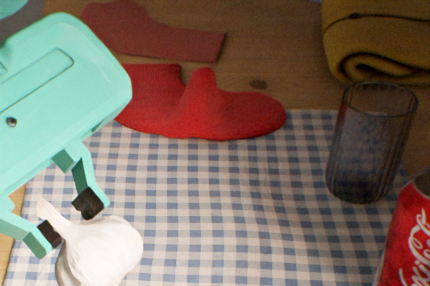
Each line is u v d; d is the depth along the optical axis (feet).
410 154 2.825
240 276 2.373
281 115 2.974
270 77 3.241
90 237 1.660
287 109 3.052
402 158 2.808
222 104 3.025
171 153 2.854
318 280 2.356
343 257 2.429
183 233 2.524
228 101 3.054
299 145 2.877
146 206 2.629
